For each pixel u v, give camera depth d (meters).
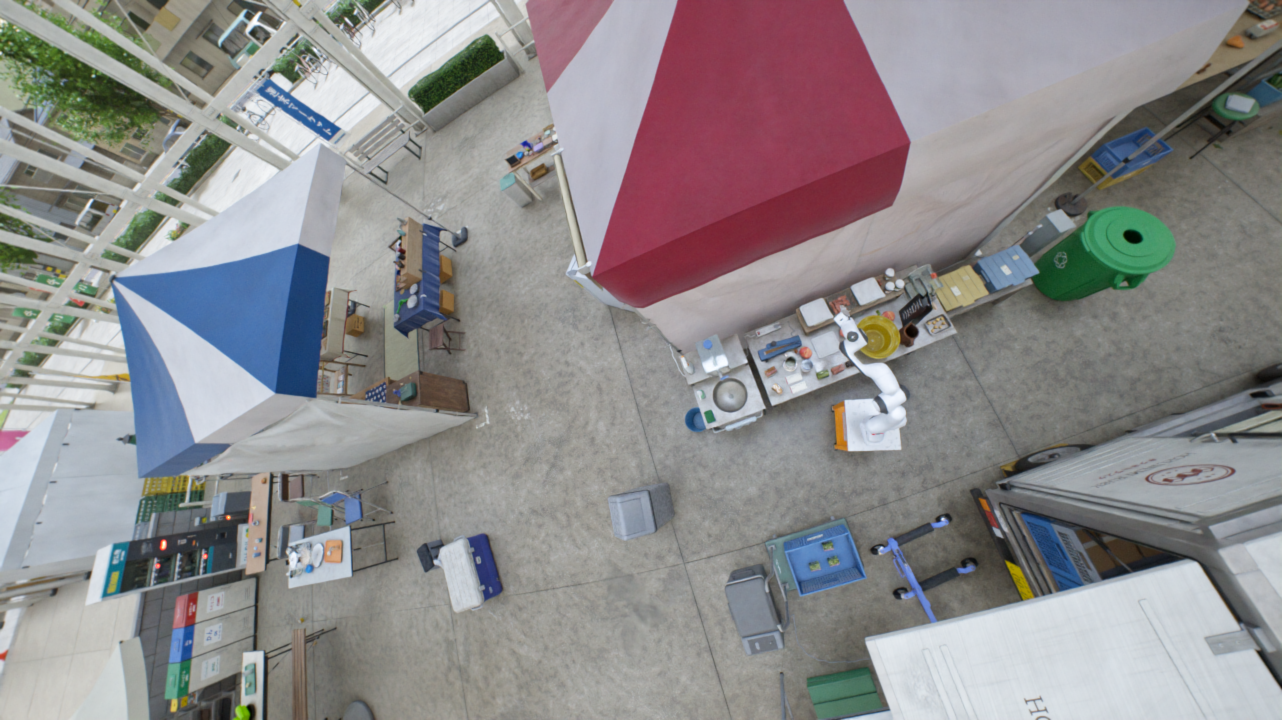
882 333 2.414
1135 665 0.920
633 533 2.637
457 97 6.297
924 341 2.324
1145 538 1.112
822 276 2.359
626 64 1.652
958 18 1.219
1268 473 1.045
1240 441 1.308
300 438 3.230
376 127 6.171
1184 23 1.046
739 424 2.640
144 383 2.719
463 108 6.536
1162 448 1.563
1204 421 1.739
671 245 1.555
